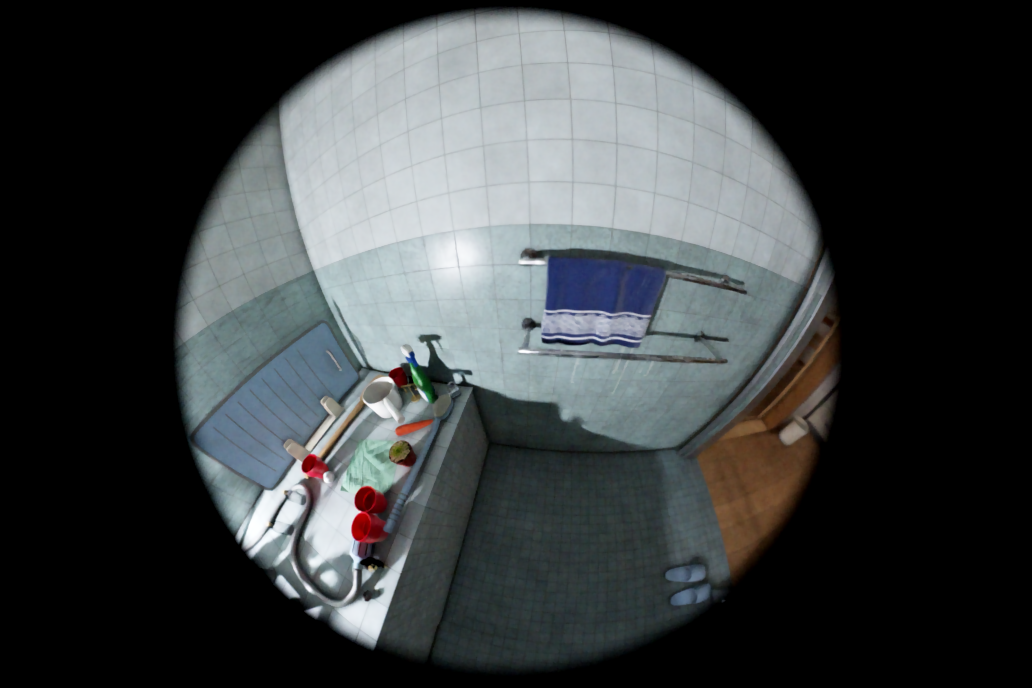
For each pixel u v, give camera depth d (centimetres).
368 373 88.6
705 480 66.2
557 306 41.5
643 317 37.7
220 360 21.0
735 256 28.0
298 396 48.4
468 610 35.0
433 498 44.9
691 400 62.8
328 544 22.8
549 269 37.0
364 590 16.1
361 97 18.2
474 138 28.2
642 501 70.8
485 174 33.5
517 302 52.7
